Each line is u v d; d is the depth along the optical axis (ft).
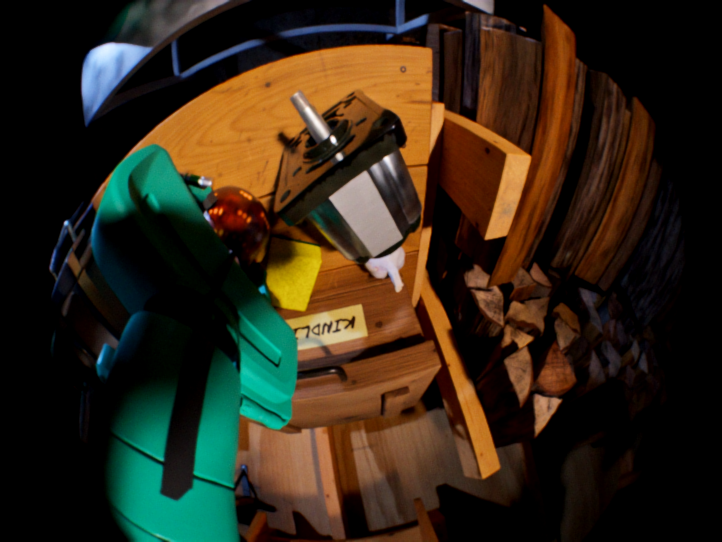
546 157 0.502
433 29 0.690
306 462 1.650
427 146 0.737
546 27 0.191
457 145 0.684
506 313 1.026
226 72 1.839
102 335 0.921
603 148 0.379
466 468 0.880
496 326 0.945
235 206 0.553
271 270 0.851
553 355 0.731
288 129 0.601
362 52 0.477
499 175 0.510
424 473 1.512
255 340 0.445
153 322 0.174
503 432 0.817
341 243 0.570
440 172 0.872
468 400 0.986
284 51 1.931
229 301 0.397
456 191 0.778
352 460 1.668
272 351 0.494
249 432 1.813
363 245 0.566
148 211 0.224
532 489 0.982
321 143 0.400
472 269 1.303
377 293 1.113
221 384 0.221
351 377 0.790
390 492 1.427
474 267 1.311
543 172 0.543
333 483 1.330
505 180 0.507
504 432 0.807
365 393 0.807
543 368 0.717
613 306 0.830
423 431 1.796
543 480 0.913
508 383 0.750
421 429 1.812
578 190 0.601
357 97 0.498
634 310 0.599
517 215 0.676
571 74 0.265
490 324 0.967
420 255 1.211
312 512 1.292
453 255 1.376
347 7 1.646
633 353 0.489
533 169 0.539
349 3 1.603
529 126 0.490
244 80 0.446
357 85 0.551
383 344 0.933
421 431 1.799
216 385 0.211
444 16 0.858
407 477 1.510
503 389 0.785
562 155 0.482
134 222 0.165
